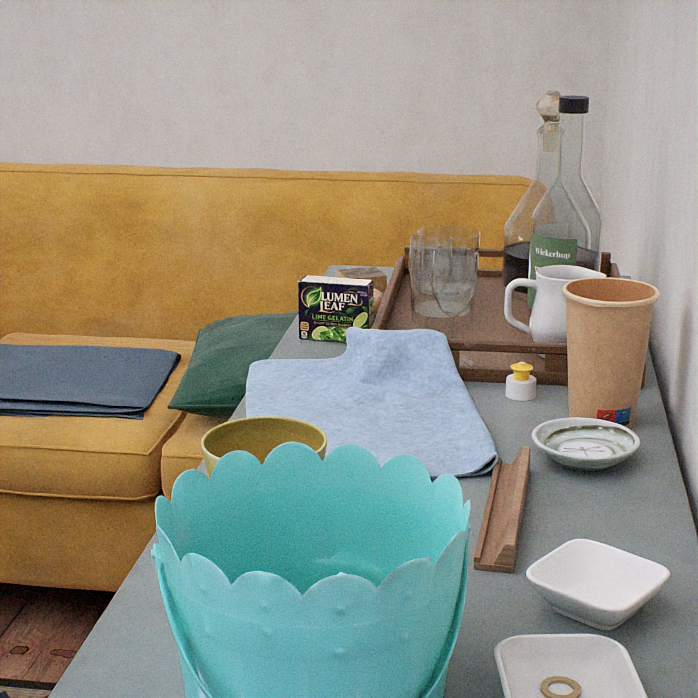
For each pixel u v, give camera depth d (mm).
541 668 786
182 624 721
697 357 1095
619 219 2128
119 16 2786
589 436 1140
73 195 2751
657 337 1432
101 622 852
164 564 726
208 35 2768
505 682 744
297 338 1456
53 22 2813
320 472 834
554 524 992
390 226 2653
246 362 2202
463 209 2630
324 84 2763
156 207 2720
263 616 672
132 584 902
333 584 659
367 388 1254
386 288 1560
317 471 834
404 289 1636
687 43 1275
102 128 2875
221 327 2444
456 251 1690
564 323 1330
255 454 1027
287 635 673
